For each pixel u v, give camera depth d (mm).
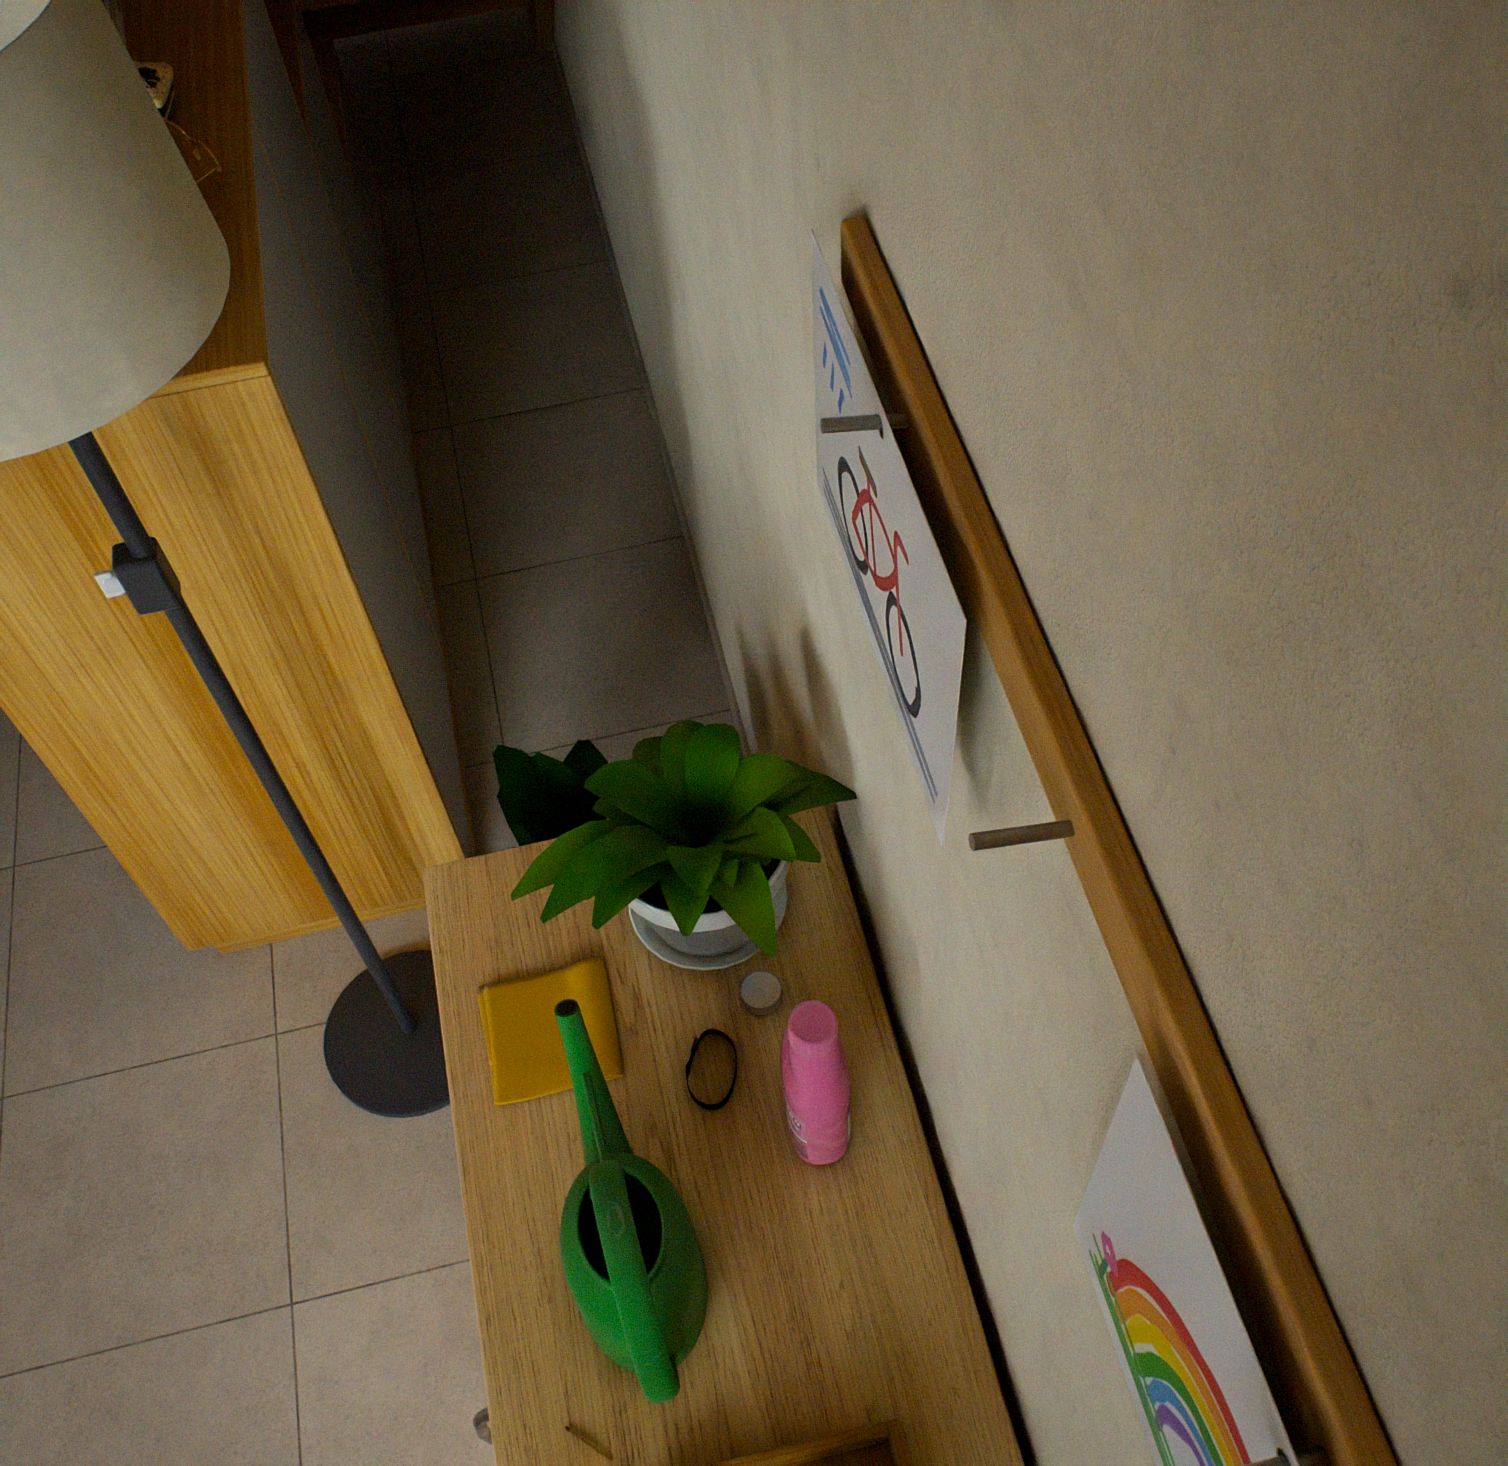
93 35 1031
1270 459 452
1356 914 460
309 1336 2077
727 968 1471
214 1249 2148
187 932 2302
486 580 2810
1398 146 354
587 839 1383
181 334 1150
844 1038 1426
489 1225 1343
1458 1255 443
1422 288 357
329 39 3096
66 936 2435
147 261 1103
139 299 1105
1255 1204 563
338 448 1917
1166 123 473
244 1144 2231
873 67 804
